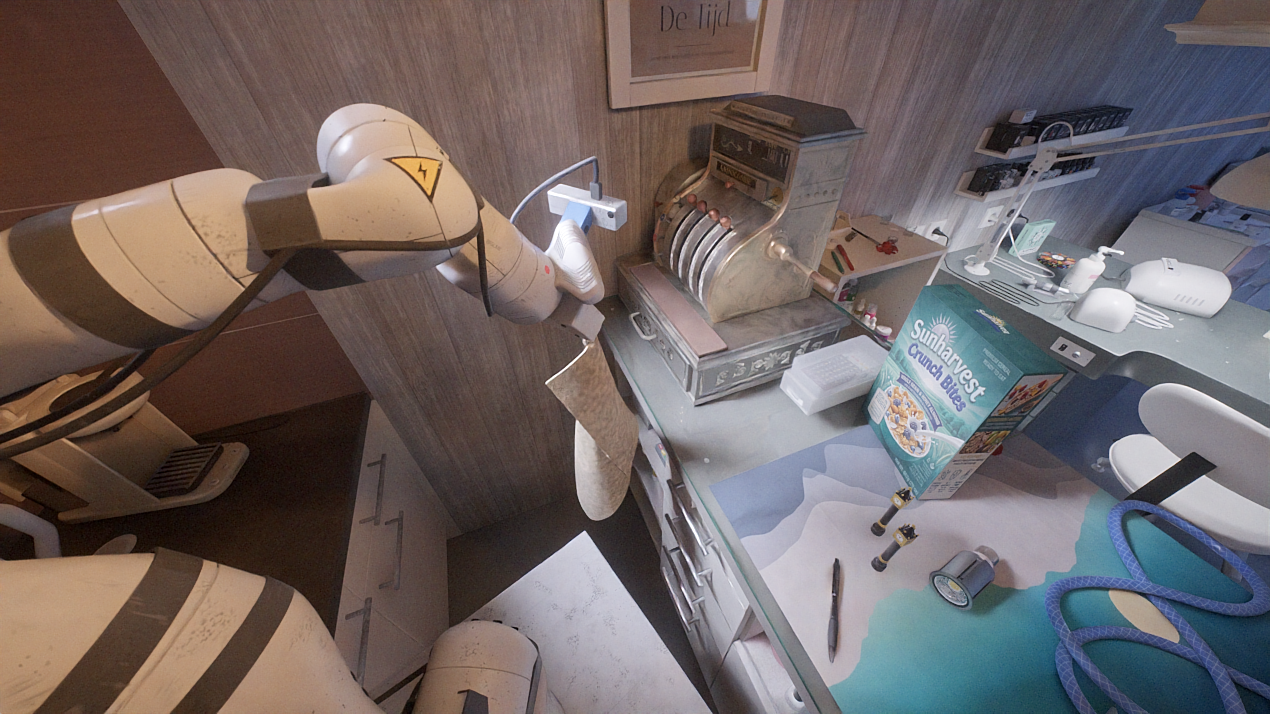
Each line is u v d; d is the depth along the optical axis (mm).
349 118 228
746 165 816
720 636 931
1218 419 952
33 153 634
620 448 706
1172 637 519
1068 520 638
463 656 328
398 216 213
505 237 308
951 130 1283
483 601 1459
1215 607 520
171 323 197
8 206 658
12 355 182
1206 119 1772
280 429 1006
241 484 889
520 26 752
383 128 226
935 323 614
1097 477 1734
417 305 1004
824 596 570
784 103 772
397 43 706
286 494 866
